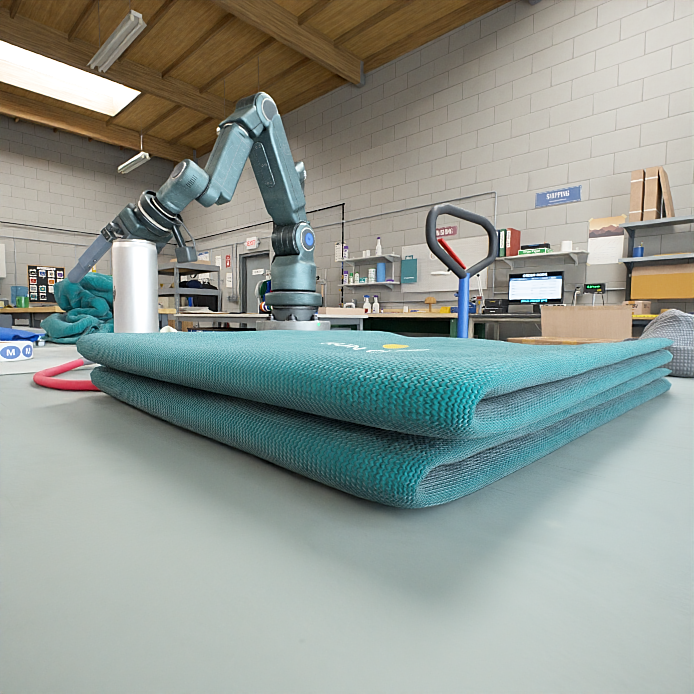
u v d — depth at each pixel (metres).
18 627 0.077
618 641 0.075
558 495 0.136
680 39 3.794
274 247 0.859
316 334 0.394
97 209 9.223
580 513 0.124
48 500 0.129
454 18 5.207
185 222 10.126
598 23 4.216
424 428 0.105
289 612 0.081
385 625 0.078
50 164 8.588
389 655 0.071
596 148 4.272
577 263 4.420
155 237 0.702
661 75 3.896
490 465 0.144
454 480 0.128
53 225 8.677
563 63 4.444
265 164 0.793
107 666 0.068
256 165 0.805
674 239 3.882
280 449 0.139
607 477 0.152
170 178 0.662
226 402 0.176
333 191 6.778
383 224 6.127
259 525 0.115
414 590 0.088
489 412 0.115
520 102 4.757
